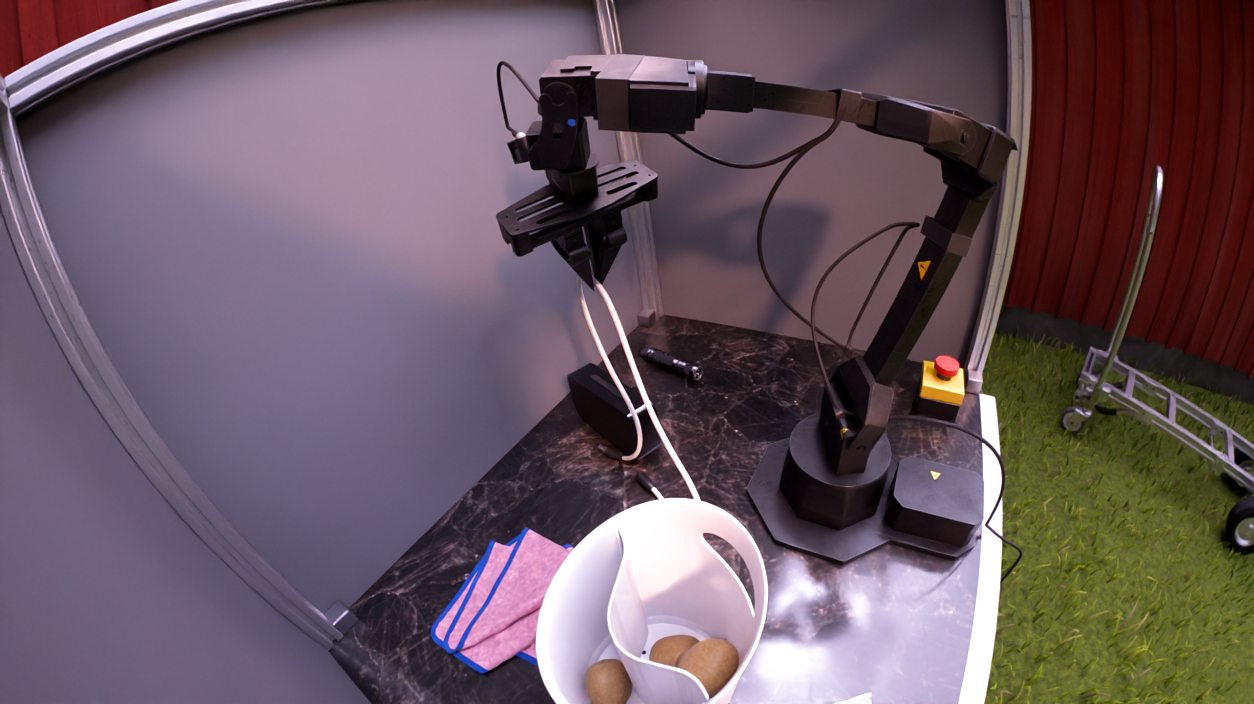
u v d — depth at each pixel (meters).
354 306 0.448
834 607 0.403
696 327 0.908
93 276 0.217
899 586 0.399
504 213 0.387
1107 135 1.113
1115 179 1.178
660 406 0.729
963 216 0.299
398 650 0.437
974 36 0.376
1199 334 1.081
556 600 0.330
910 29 0.426
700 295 0.893
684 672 0.240
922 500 0.423
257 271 0.351
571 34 0.609
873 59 0.482
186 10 0.198
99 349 0.219
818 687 0.339
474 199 0.550
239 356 0.350
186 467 0.313
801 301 0.773
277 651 0.269
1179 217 0.980
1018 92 0.365
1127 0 0.660
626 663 0.288
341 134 0.385
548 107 0.302
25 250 0.147
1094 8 0.819
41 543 0.074
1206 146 0.695
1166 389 1.013
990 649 0.305
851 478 0.442
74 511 0.113
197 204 0.286
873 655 0.348
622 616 0.329
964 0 0.354
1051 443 1.342
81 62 0.140
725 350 0.825
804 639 0.384
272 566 0.398
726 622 0.347
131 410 0.247
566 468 0.651
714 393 0.731
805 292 0.759
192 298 0.301
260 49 0.285
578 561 0.342
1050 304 1.726
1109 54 0.896
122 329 0.249
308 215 0.381
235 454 0.357
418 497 0.567
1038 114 1.312
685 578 0.367
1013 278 1.804
